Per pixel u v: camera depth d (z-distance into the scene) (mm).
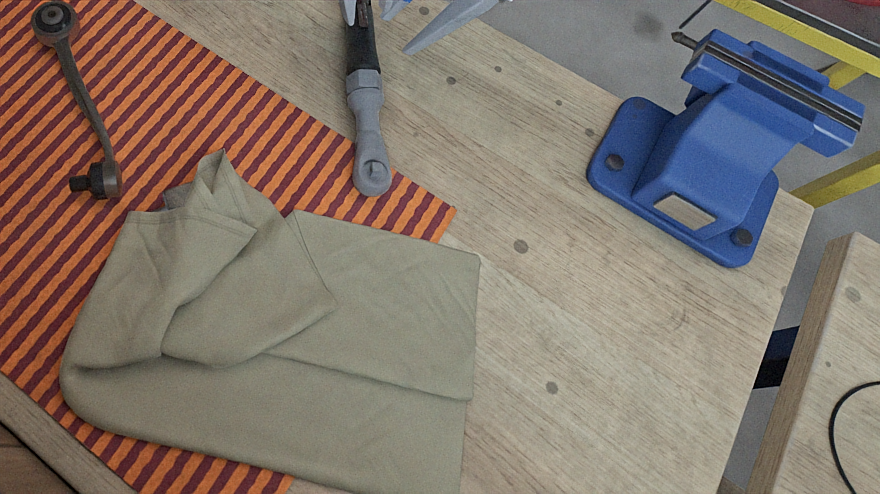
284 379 592
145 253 624
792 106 593
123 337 573
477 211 674
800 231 672
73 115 709
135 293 593
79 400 567
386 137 709
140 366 594
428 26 661
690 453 578
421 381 587
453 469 566
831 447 581
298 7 783
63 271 633
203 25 769
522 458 573
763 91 599
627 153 691
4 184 672
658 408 594
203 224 611
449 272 642
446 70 749
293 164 689
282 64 747
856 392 604
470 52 761
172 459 564
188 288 579
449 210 671
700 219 621
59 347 602
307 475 553
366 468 556
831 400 600
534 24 1883
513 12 1900
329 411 581
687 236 653
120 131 701
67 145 692
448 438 576
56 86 724
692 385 603
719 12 1917
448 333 612
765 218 663
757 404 1441
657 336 622
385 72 746
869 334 628
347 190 677
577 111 729
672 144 643
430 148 704
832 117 589
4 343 602
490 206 677
